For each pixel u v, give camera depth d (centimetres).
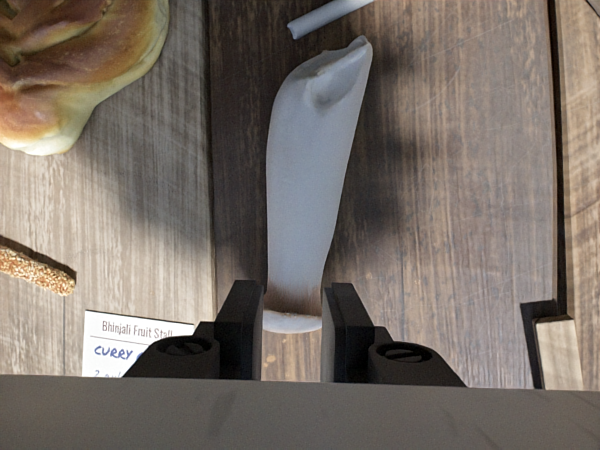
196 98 31.6
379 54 28.8
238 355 9.6
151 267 32.5
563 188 26.9
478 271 27.7
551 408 5.2
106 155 33.2
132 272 32.8
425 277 28.4
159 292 32.4
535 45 26.8
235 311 10.2
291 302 26.4
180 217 32.0
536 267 27.0
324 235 26.5
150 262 32.5
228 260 31.2
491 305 27.6
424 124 28.3
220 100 31.2
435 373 8.0
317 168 25.7
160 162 32.3
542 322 25.7
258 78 30.6
